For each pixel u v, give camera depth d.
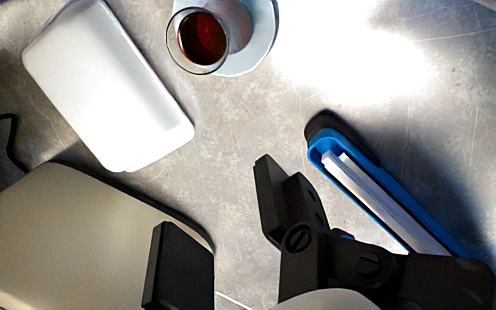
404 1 0.340
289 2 0.367
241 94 0.422
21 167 0.566
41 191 0.474
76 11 0.386
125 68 0.404
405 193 0.404
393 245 0.452
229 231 0.514
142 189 0.525
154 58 0.433
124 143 0.423
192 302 0.151
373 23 0.355
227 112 0.437
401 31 0.351
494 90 0.351
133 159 0.435
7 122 0.541
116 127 0.416
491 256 0.423
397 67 0.365
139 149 0.422
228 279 0.555
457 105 0.365
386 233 0.448
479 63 0.345
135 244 0.457
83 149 0.523
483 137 0.371
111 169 0.452
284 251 0.116
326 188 0.444
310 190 0.147
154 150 0.426
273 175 0.145
